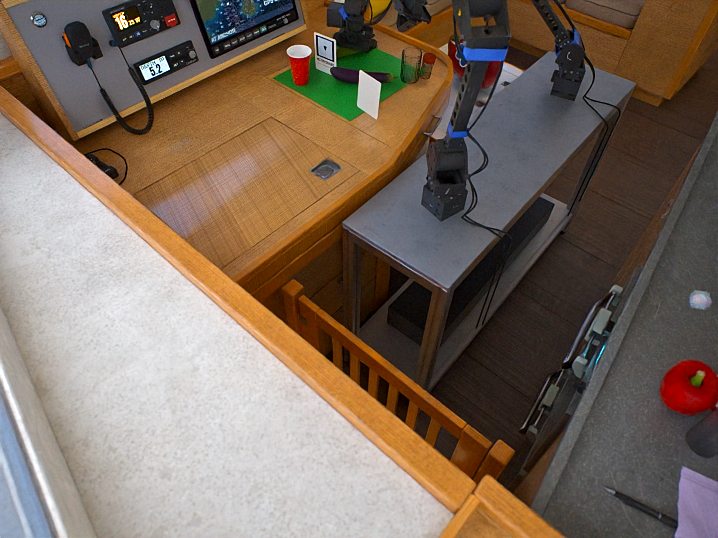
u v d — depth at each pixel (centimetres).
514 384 192.0
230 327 89.7
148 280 95.9
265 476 74.0
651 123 297.3
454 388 190.6
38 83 136.7
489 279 191.2
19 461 63.0
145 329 89.2
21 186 111.5
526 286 221.1
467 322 191.0
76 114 144.9
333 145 155.0
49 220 105.2
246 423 78.9
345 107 166.9
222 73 179.2
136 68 150.9
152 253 100.1
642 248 155.9
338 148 154.1
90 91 145.5
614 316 115.0
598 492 79.6
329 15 171.2
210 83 175.1
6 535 58.3
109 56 145.9
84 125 147.3
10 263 98.0
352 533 69.5
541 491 78.1
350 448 76.7
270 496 72.3
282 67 182.3
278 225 133.7
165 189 141.6
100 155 150.3
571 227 243.7
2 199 108.9
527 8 324.3
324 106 167.1
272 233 131.9
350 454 76.2
